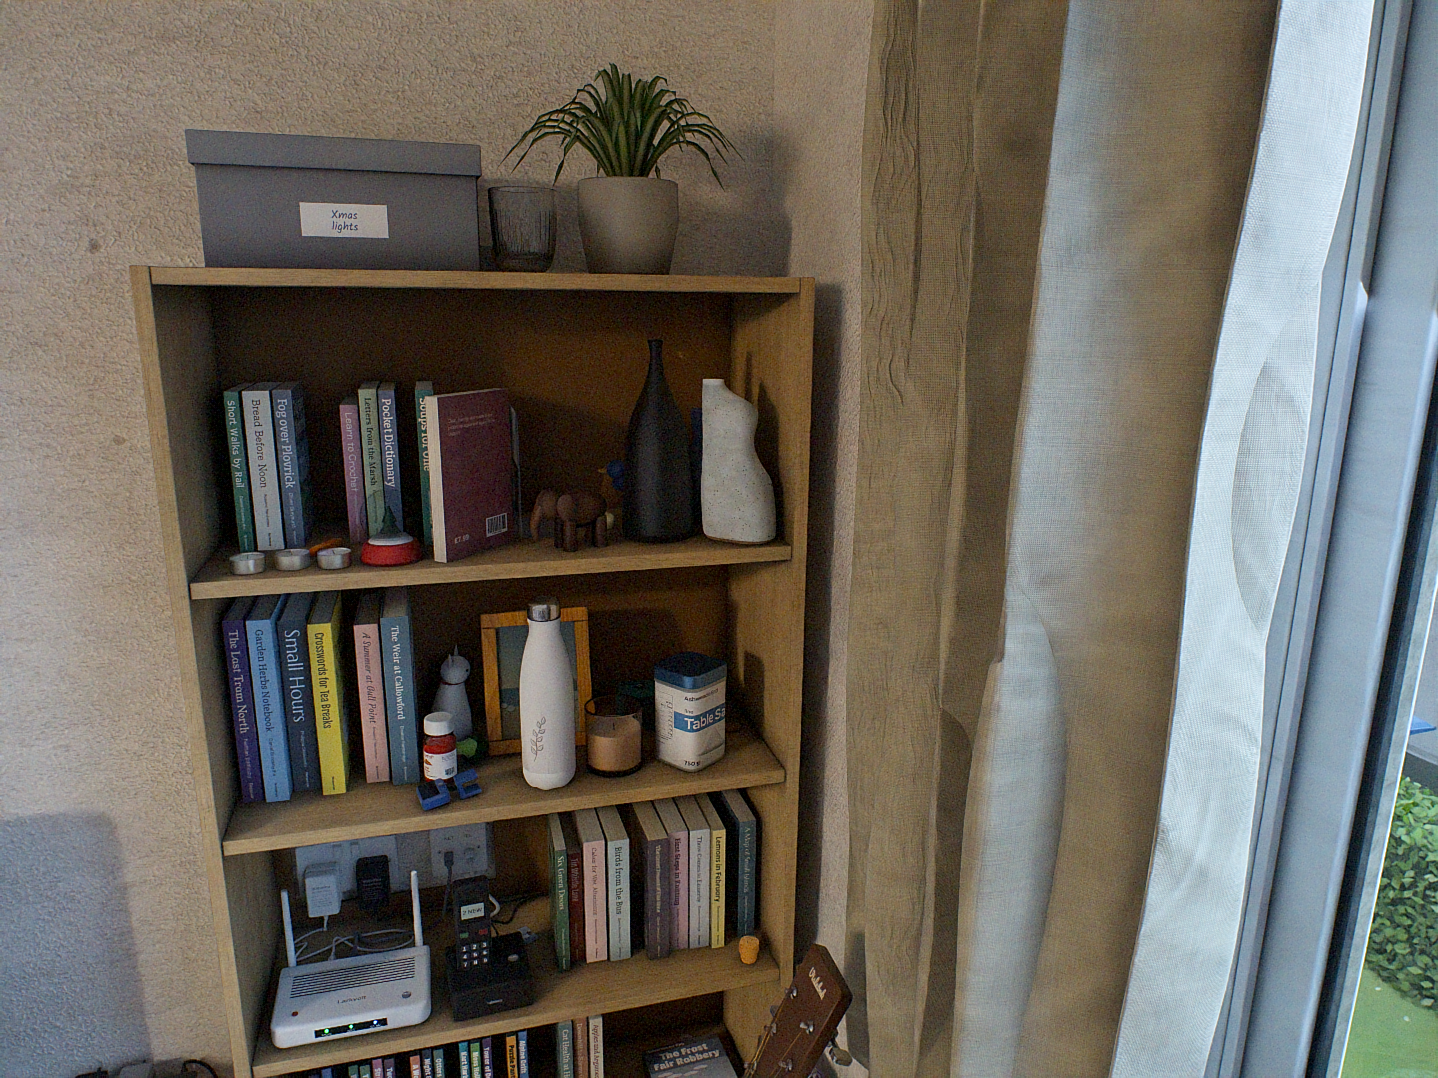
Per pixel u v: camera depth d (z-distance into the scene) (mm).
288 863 1492
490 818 1258
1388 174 705
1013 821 639
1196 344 551
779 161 1452
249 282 1036
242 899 1261
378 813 1237
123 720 1399
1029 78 617
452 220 1123
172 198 1268
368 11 1283
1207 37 527
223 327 1298
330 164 1065
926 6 679
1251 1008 875
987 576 693
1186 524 572
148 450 1328
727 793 1551
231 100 1262
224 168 1038
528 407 1438
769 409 1349
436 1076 1463
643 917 1481
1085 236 556
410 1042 1300
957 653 704
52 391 1279
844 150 1229
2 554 1306
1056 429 576
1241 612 585
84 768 1398
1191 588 560
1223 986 643
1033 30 610
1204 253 544
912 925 830
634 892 1538
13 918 1417
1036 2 606
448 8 1309
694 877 1460
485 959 1372
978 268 642
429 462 1165
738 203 1482
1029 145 628
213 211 1044
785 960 1440
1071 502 590
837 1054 871
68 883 1429
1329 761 782
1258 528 570
